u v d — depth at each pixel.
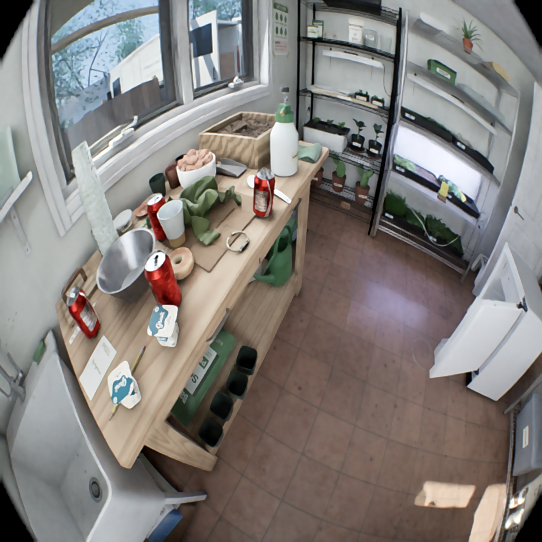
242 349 1.102
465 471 0.671
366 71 1.589
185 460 0.643
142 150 0.713
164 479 0.823
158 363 0.388
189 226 0.648
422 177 1.591
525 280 0.615
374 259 1.882
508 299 0.787
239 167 0.878
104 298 0.482
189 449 0.658
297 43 1.402
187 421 0.874
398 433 0.996
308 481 0.906
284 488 0.888
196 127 0.963
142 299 0.485
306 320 1.527
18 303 0.284
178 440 0.577
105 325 0.430
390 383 1.203
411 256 1.909
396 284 1.699
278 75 1.479
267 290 1.428
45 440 0.284
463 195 1.545
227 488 0.879
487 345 0.760
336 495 0.840
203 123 0.997
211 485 0.880
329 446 1.017
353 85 1.746
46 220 0.382
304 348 1.400
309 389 1.233
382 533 0.638
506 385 0.741
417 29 0.970
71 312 0.329
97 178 0.423
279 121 0.727
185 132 0.893
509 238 1.028
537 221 0.669
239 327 1.266
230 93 1.160
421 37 1.053
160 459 0.924
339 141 1.815
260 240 0.607
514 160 0.911
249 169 0.883
